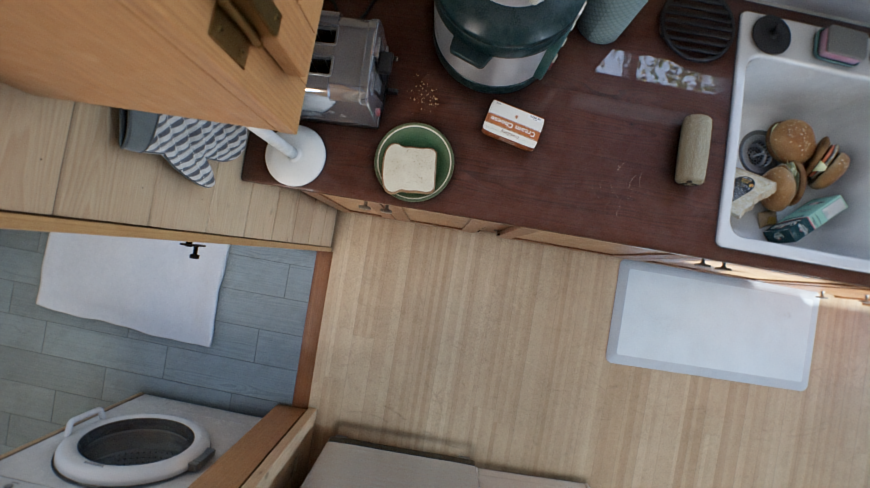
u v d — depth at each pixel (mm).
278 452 1351
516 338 1799
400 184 869
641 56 912
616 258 1811
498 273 1808
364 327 1800
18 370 1787
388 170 872
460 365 1794
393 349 1797
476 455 1781
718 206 900
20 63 312
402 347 1797
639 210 900
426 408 1788
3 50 287
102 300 1786
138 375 1787
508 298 1805
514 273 1808
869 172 970
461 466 1580
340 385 1791
